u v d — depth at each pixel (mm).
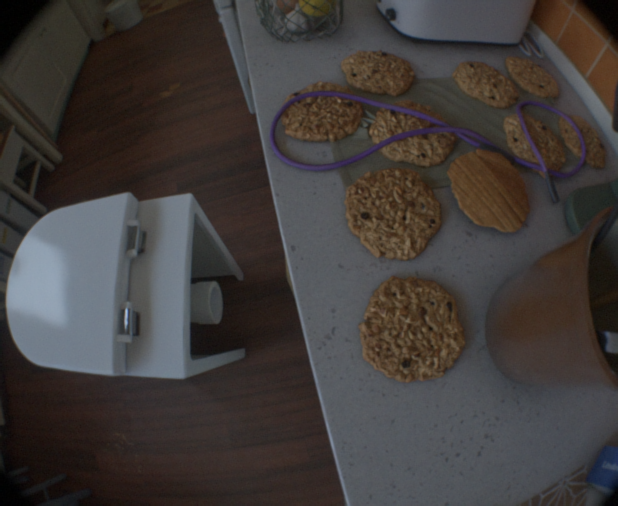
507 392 283
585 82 379
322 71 418
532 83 391
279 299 1204
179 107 1532
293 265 336
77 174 1467
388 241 327
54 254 696
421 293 309
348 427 286
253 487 1000
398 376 289
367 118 376
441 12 361
